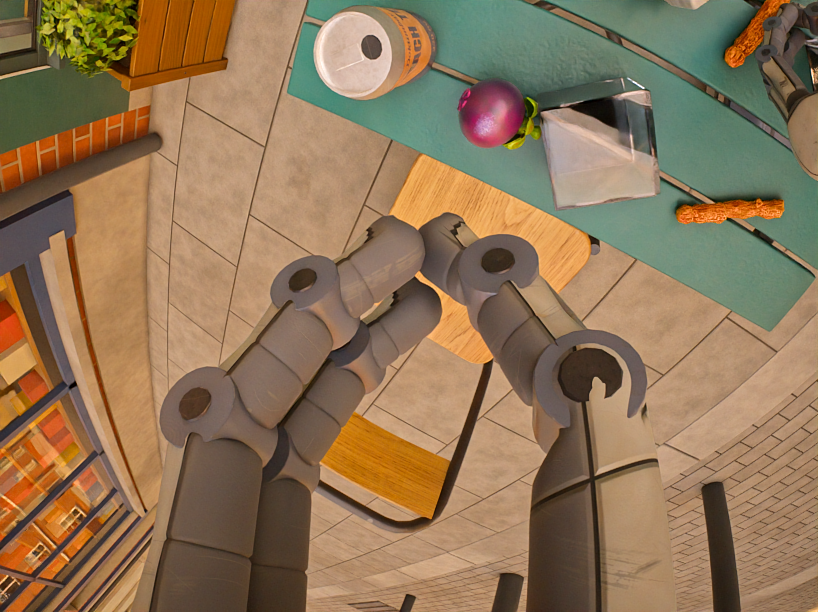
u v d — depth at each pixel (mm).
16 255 1130
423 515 538
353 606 3856
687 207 294
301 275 87
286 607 52
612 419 51
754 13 221
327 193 1342
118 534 3538
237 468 58
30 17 1586
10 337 1506
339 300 85
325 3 366
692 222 305
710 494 1118
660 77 277
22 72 925
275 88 1265
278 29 1180
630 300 1063
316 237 1434
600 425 51
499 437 1487
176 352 2267
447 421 1560
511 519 1713
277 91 1267
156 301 2112
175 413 65
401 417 1659
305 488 76
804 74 216
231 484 55
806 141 146
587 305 1127
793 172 246
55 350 1682
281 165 1373
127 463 2922
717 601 718
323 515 2523
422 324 102
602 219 341
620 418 50
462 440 662
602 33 848
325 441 84
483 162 368
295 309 80
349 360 93
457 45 336
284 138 1326
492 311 79
